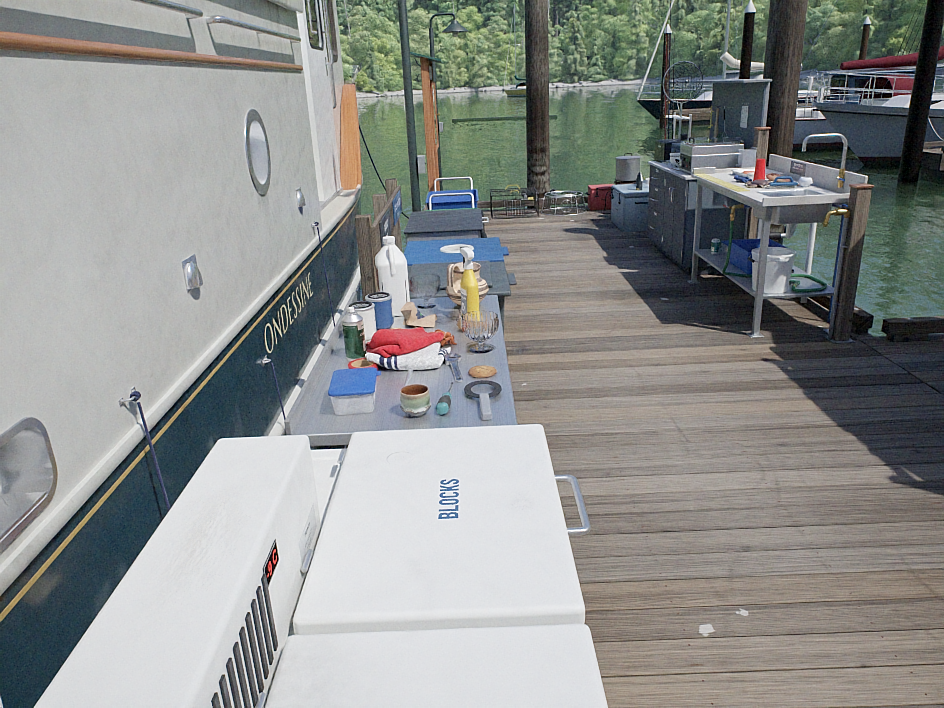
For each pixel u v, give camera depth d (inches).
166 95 84.90
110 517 67.84
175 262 85.33
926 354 174.96
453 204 269.19
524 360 183.87
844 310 182.42
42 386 58.16
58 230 61.41
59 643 58.90
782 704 80.84
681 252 249.60
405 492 53.25
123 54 73.66
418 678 36.48
